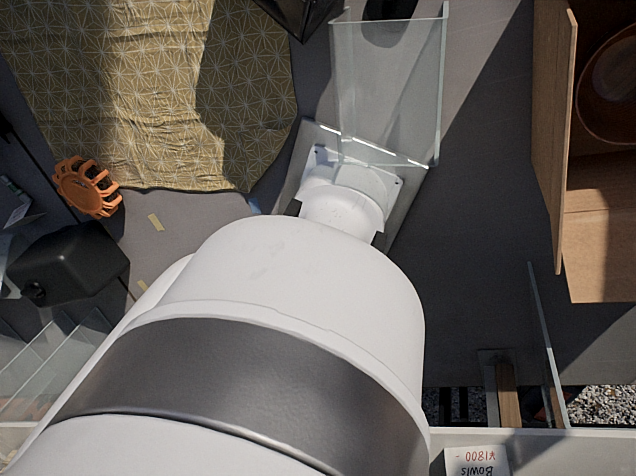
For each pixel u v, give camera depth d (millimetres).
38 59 592
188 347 72
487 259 632
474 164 553
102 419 64
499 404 689
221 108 578
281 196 629
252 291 99
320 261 111
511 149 532
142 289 833
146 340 77
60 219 767
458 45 477
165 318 82
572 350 701
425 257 653
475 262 640
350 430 68
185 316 80
